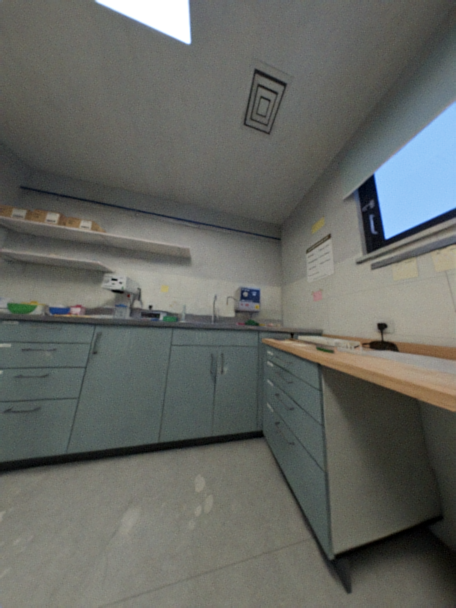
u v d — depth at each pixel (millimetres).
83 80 892
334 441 501
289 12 667
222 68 823
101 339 838
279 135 1100
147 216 1609
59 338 795
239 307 1451
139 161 1336
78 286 1376
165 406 854
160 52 784
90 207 1523
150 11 667
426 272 648
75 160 1357
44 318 782
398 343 707
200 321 1565
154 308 1488
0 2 679
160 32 713
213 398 922
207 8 668
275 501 646
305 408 583
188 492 662
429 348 609
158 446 866
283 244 1958
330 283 1152
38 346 768
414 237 677
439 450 556
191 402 889
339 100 916
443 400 249
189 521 567
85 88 923
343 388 546
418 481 551
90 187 1558
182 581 436
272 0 644
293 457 629
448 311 580
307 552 505
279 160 1267
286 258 1850
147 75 861
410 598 428
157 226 1655
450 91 589
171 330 934
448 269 587
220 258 1768
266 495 667
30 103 1002
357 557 499
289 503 641
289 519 588
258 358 1036
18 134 1181
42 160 1373
